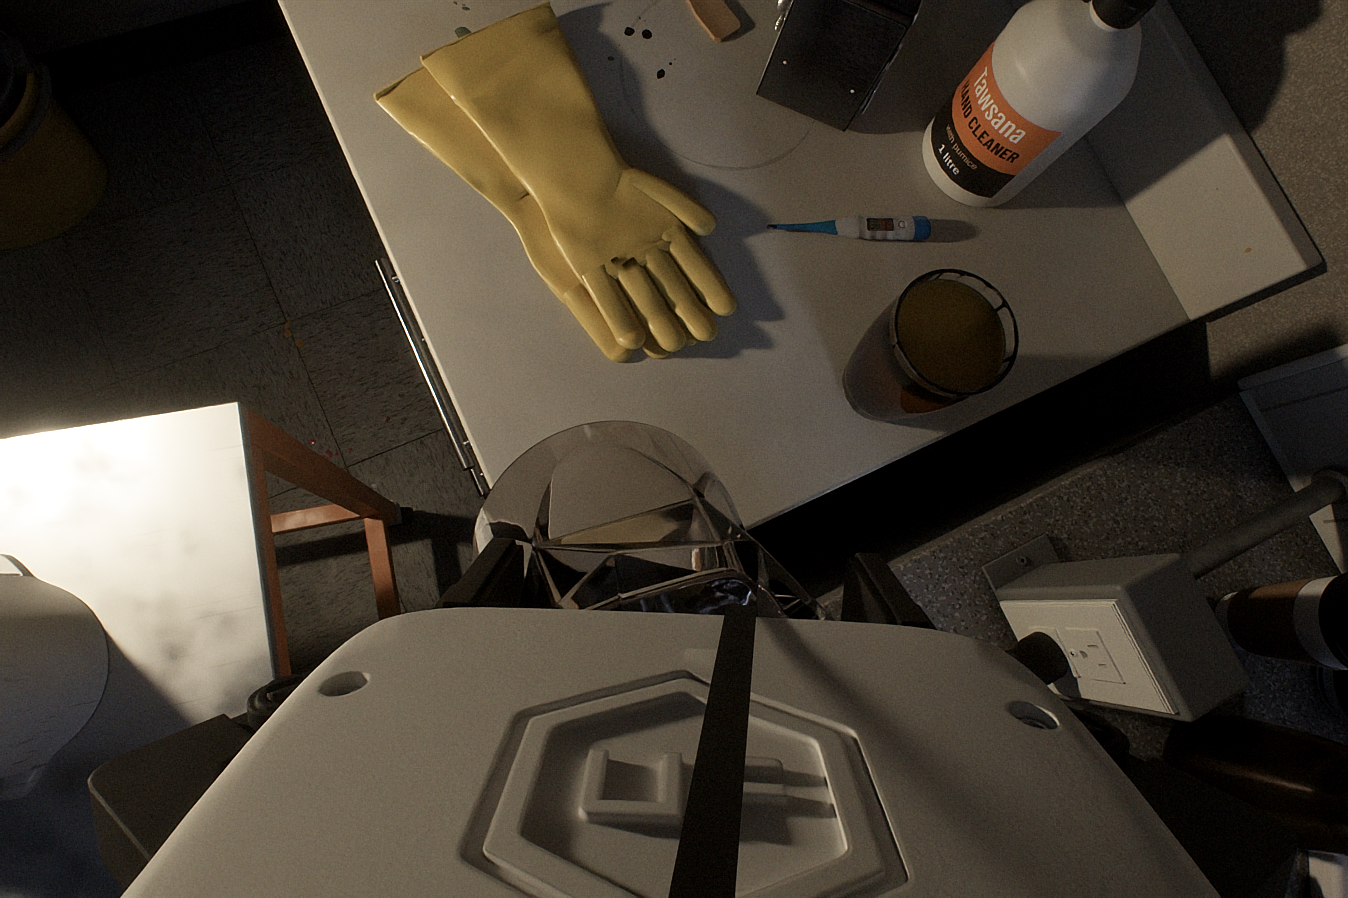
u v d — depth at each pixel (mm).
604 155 560
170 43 1426
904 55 636
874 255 595
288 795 71
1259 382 601
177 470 628
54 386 1333
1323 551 603
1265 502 604
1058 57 479
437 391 631
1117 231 633
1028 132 521
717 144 594
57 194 1309
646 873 62
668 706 87
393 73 566
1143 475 593
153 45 1415
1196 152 566
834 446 560
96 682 582
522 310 545
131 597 605
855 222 586
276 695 119
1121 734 118
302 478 836
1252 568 591
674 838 66
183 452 632
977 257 609
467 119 560
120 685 592
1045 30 481
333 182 1477
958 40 647
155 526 618
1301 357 575
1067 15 474
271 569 652
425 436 1410
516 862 61
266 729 83
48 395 1329
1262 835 99
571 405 537
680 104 596
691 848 56
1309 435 584
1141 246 634
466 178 557
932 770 76
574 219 549
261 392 1382
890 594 150
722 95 603
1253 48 522
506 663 94
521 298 547
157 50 1428
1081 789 75
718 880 53
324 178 1476
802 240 589
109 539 611
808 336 574
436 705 85
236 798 71
